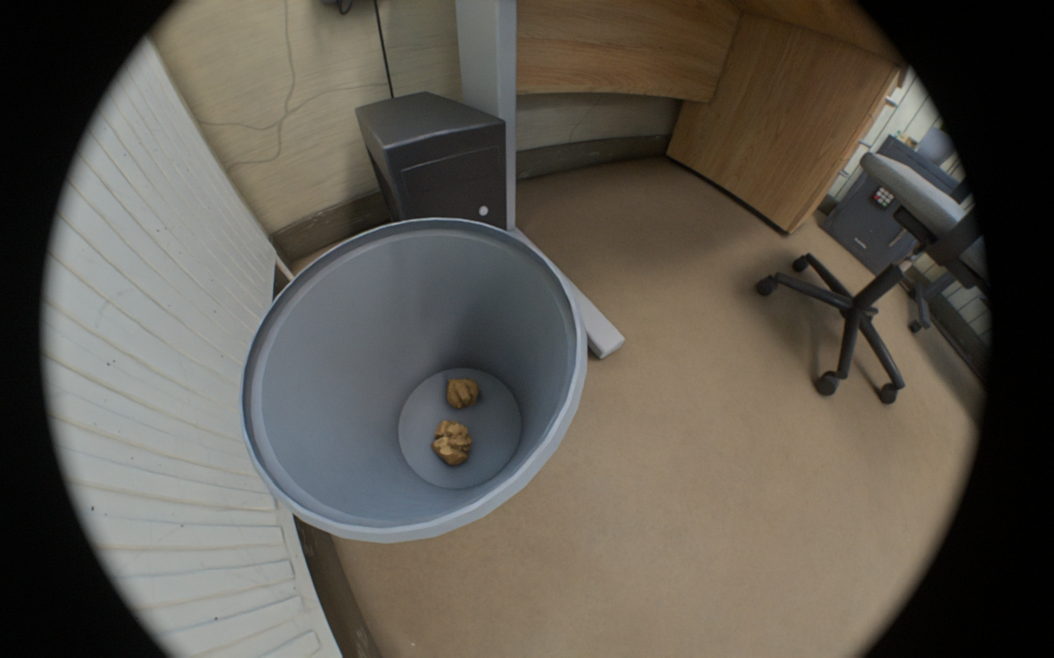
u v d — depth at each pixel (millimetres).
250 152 432
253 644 88
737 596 273
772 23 452
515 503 379
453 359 475
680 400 472
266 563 143
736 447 415
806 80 483
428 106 379
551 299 246
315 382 258
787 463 387
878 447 373
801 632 212
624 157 1084
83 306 72
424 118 330
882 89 310
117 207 105
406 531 122
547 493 388
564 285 220
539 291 262
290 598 141
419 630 266
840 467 365
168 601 59
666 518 358
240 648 78
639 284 639
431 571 317
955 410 381
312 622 144
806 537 304
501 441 429
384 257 292
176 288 168
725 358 523
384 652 241
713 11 484
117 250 104
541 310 271
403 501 219
